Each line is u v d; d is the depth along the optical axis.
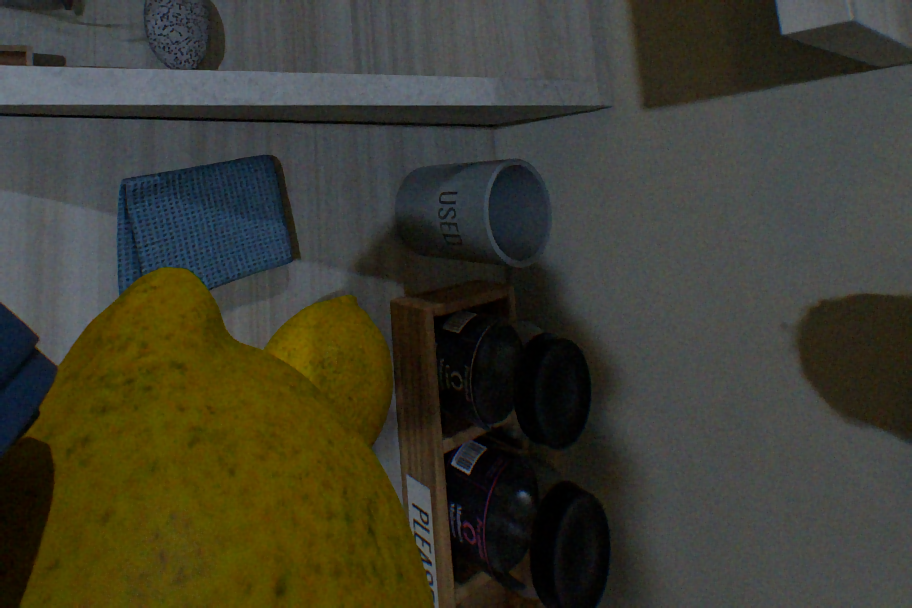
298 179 0.331
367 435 0.253
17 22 0.403
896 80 0.255
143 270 0.259
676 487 0.327
